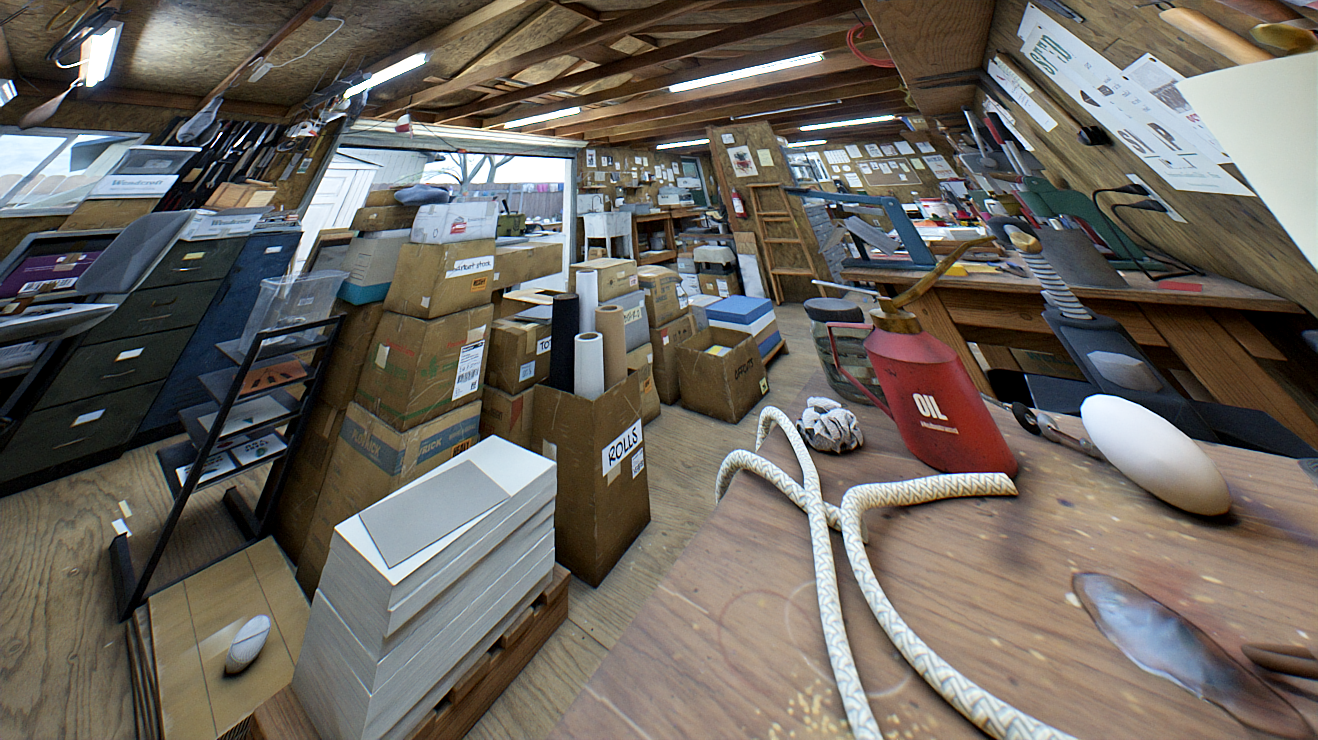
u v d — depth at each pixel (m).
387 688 0.661
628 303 1.887
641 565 1.000
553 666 0.794
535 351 1.434
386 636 0.684
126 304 1.749
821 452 0.300
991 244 1.112
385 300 1.442
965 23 0.967
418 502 0.918
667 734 0.148
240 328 1.989
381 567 0.759
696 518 1.136
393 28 1.985
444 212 1.526
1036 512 0.237
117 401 1.610
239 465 1.188
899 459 0.288
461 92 4.372
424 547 0.796
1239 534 0.217
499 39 3.876
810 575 0.206
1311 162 0.157
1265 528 0.220
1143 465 0.240
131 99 2.667
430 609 0.743
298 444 1.254
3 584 1.035
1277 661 0.155
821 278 3.190
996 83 1.306
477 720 0.715
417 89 4.075
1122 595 0.189
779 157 3.939
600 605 0.907
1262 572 0.196
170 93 2.826
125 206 2.028
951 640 0.174
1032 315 0.742
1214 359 0.613
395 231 1.700
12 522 1.250
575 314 1.450
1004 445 0.278
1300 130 0.161
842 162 7.215
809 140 6.966
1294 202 0.163
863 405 0.361
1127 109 0.650
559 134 4.933
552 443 1.180
